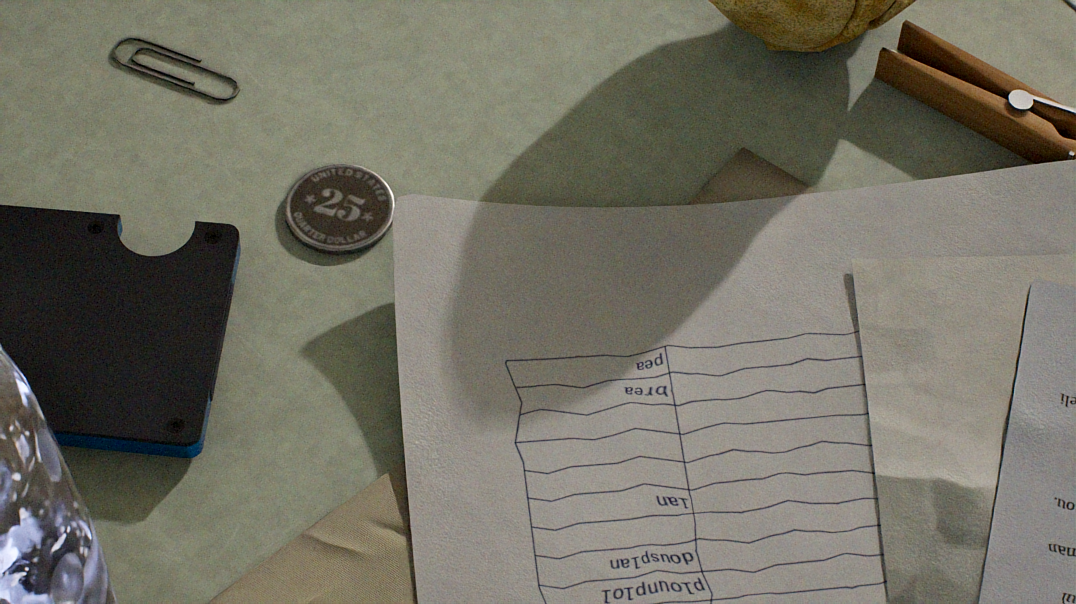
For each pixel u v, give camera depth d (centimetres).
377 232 50.6
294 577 45.6
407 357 48.2
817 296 49.7
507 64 53.8
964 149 52.7
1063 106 52.1
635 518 46.6
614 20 54.7
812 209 51.1
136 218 50.9
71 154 51.9
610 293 49.8
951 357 48.8
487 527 46.4
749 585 45.8
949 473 47.3
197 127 52.5
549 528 46.4
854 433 47.8
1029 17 55.2
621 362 48.8
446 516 46.5
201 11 54.6
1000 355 48.8
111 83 53.2
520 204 51.4
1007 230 50.5
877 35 54.7
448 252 49.5
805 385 48.5
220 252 49.4
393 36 54.2
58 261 49.2
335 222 50.7
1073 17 55.3
